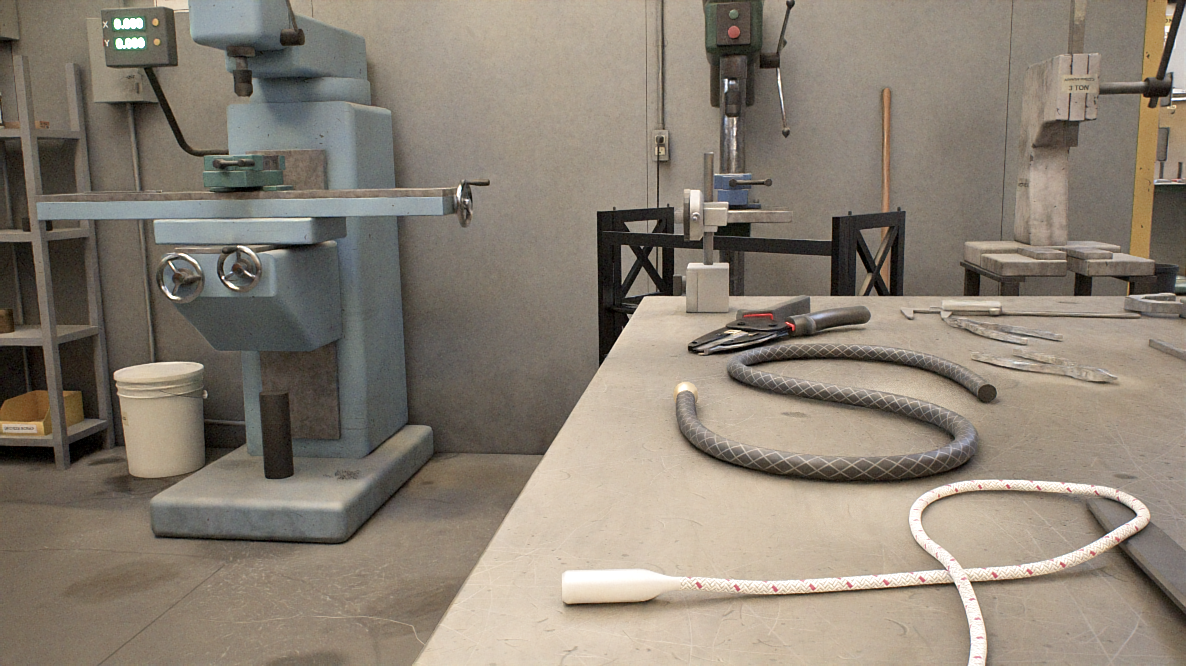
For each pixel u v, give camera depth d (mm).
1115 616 388
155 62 3181
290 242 2859
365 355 3342
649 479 569
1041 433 649
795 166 3530
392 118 3703
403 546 2925
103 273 3965
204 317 2922
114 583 2696
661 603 407
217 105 3788
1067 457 596
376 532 3043
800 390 750
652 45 3531
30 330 3857
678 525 495
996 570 420
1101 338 990
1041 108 2921
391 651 2286
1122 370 838
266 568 2781
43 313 3654
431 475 3604
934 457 560
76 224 3947
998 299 1282
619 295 2649
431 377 3845
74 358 4043
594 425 690
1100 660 354
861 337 1020
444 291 3782
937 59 3408
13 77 3884
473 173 3694
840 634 377
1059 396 750
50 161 3919
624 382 827
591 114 3599
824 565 442
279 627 2417
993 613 392
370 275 3380
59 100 3873
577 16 3551
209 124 3805
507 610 403
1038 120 2948
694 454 616
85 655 2293
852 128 3483
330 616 2472
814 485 553
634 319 1169
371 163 3384
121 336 3998
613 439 654
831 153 3506
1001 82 3391
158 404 3587
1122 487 540
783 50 3473
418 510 3234
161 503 2998
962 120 3428
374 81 3690
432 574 2718
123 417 3636
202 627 2425
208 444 4022
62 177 3923
